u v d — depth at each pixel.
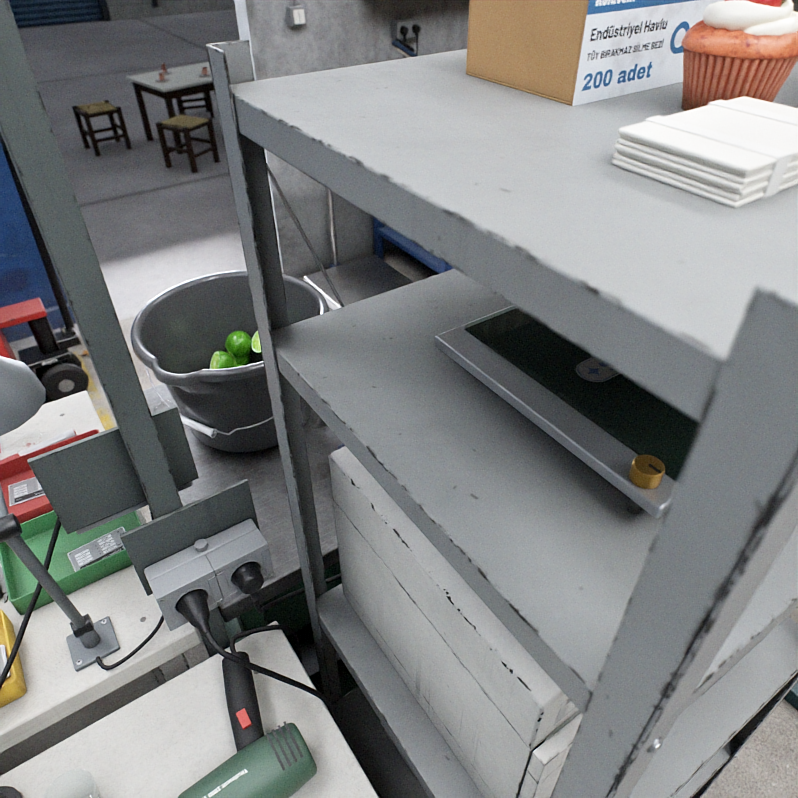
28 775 0.803
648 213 0.304
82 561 0.993
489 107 0.451
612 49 0.446
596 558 0.435
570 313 0.264
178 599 0.756
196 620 0.743
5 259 2.773
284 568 0.986
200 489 1.117
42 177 0.494
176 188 4.532
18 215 2.712
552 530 0.455
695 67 0.414
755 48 0.386
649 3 0.443
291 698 0.878
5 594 0.949
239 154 0.512
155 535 0.753
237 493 0.795
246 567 0.790
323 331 0.660
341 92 0.486
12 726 0.803
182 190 4.501
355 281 3.277
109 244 3.823
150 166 4.893
